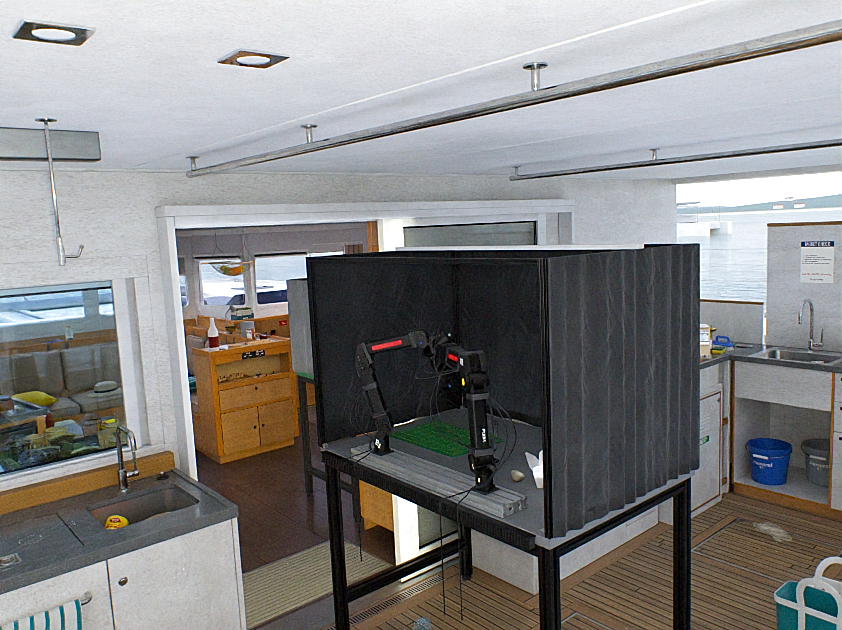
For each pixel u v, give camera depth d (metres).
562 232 4.346
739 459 4.568
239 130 1.791
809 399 4.113
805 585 2.620
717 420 4.342
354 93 1.376
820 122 2.188
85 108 1.396
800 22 1.002
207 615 2.327
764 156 3.466
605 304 2.109
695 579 3.504
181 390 2.739
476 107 1.298
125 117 1.521
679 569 2.628
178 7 0.811
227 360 5.559
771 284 4.715
